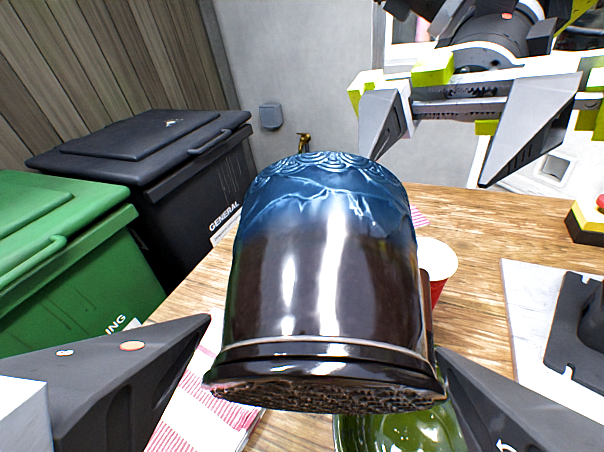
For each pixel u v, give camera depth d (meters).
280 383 0.073
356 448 0.293
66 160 0.792
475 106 0.177
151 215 0.773
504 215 0.581
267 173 0.127
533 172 1.868
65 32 0.962
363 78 0.217
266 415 0.343
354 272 0.089
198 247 0.923
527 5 0.181
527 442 0.056
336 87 1.502
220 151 0.889
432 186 0.694
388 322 0.085
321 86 1.531
